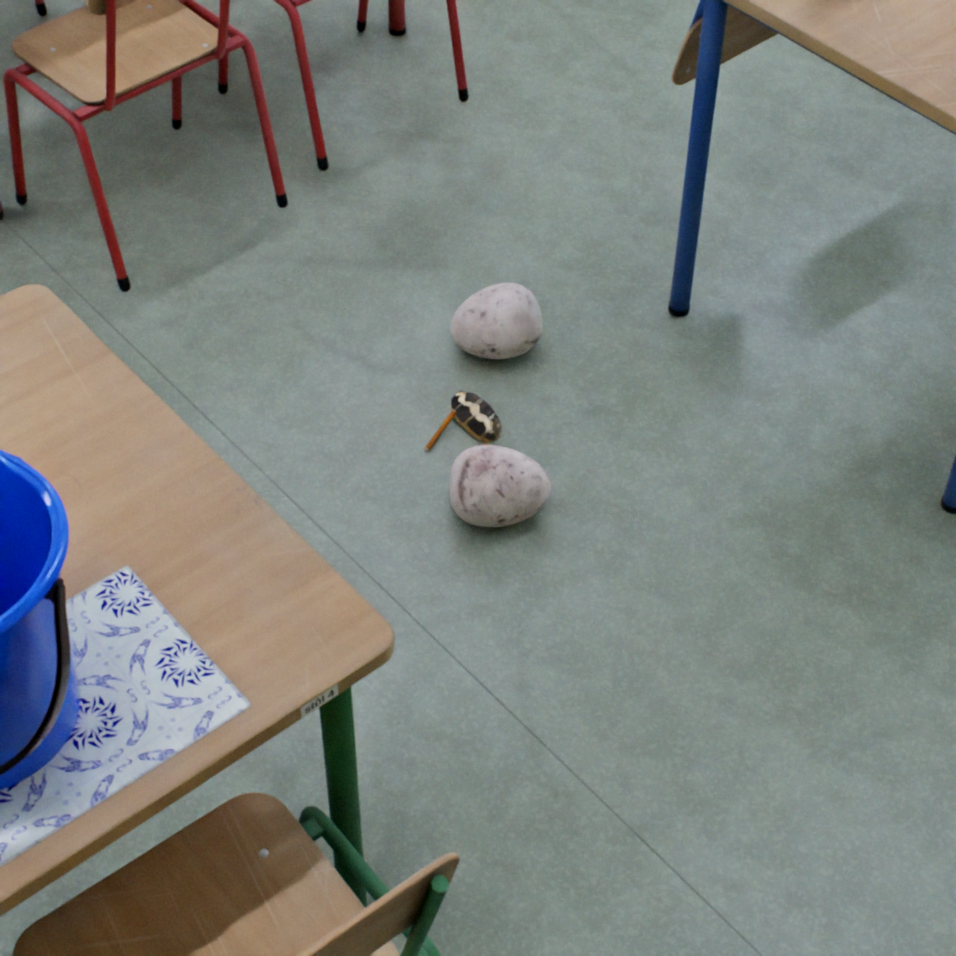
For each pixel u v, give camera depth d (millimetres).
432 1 4155
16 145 3441
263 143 3746
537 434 3141
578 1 4164
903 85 2590
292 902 1998
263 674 1877
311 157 3714
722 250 3515
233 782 2616
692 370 3265
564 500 3029
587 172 3691
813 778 2636
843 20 2713
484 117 3825
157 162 3694
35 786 1773
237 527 2024
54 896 2479
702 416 3180
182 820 2569
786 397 3218
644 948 2435
